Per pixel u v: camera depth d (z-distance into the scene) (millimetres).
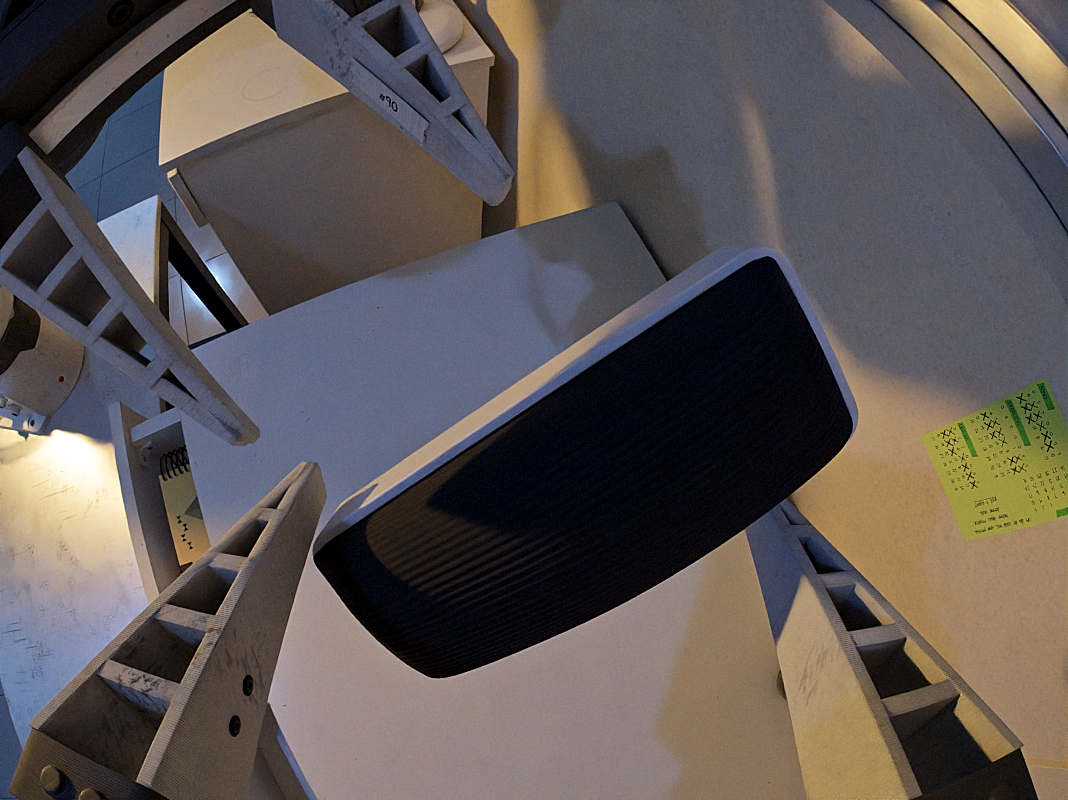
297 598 351
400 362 423
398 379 418
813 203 292
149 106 1456
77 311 75
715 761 340
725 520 82
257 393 400
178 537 378
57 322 65
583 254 477
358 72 93
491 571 83
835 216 280
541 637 92
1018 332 187
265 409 396
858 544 357
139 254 572
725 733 349
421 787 313
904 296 253
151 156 1373
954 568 264
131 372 71
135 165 1356
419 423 408
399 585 88
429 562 86
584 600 85
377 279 446
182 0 78
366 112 572
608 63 426
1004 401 206
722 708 356
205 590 76
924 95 188
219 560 78
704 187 387
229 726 61
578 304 458
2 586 399
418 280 449
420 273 452
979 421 225
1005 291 188
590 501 79
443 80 91
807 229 307
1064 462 174
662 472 77
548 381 94
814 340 81
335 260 807
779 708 358
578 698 351
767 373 76
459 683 346
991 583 234
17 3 51
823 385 79
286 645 338
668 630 374
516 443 86
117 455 386
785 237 329
